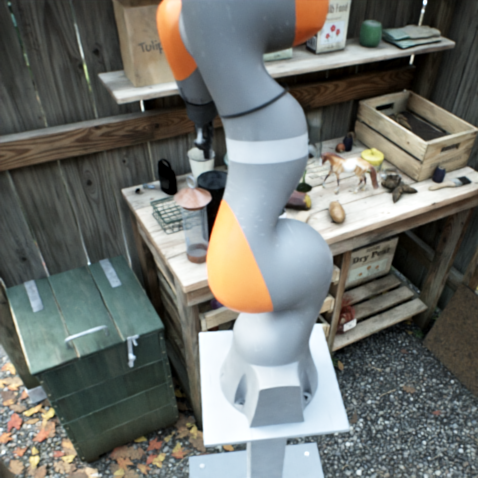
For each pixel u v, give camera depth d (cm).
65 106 146.9
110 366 159.4
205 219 145.6
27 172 153.7
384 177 184.4
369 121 194.3
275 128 74.3
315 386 116.1
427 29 180.5
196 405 193.7
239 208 80.5
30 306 161.6
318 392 117.3
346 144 195.6
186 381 203.4
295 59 159.6
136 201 165.1
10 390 211.8
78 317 159.6
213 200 139.8
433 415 216.5
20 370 192.9
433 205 176.9
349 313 219.2
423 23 192.9
